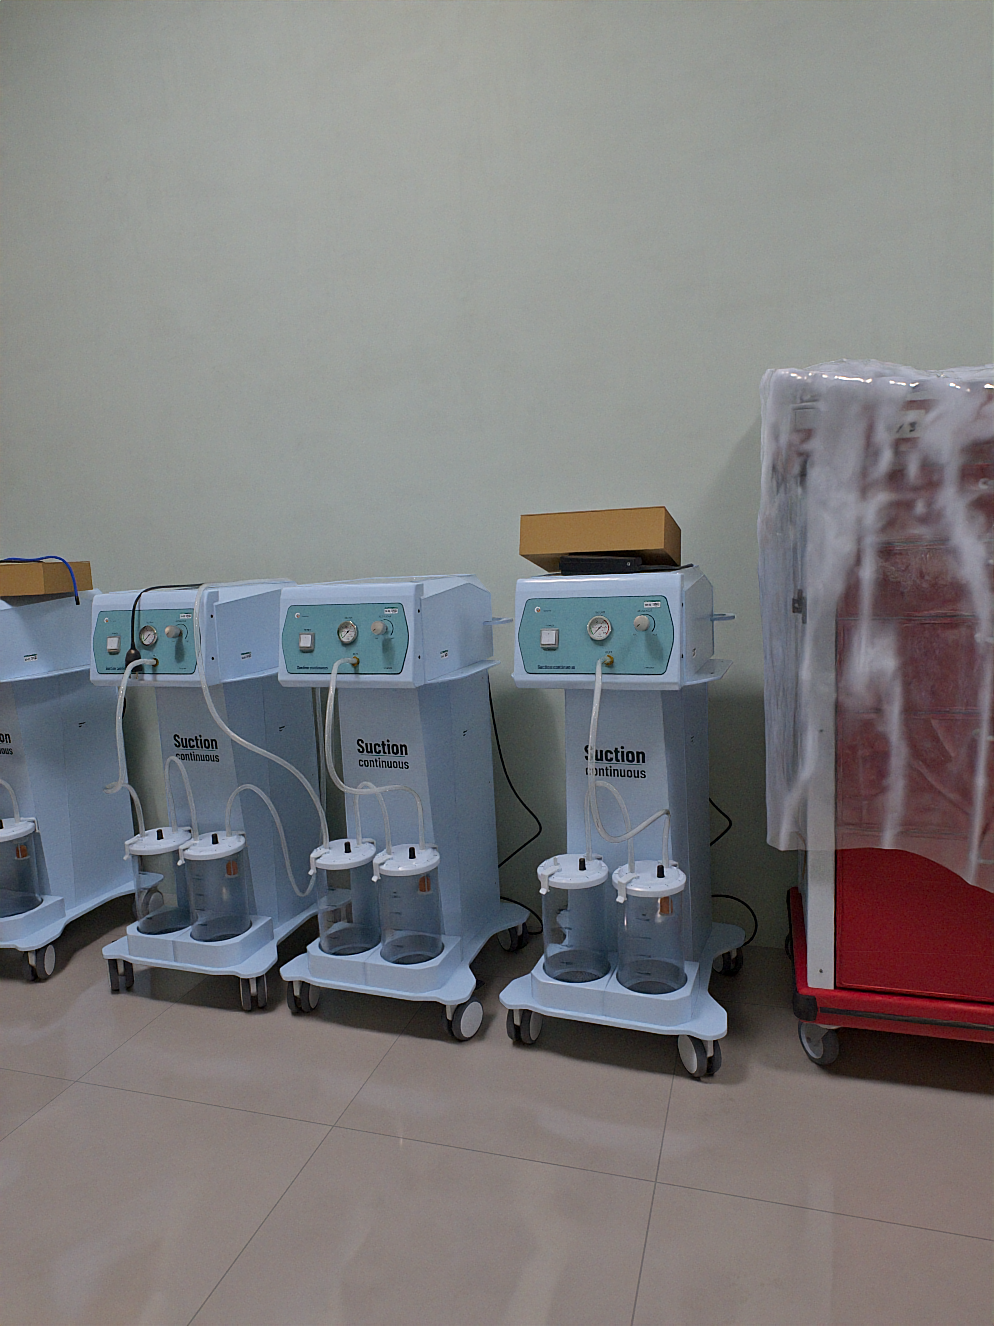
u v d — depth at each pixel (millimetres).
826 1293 1190
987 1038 1534
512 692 2311
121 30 2379
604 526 1695
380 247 2247
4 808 2329
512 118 2103
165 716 2111
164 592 1935
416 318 2245
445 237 2193
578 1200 1381
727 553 2097
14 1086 1759
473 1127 1567
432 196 2188
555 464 2191
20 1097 1721
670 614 1563
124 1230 1363
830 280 1947
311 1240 1325
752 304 2002
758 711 2128
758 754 2142
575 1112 1595
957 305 1881
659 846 1775
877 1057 1719
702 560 2117
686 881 1836
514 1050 1802
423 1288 1229
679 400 2080
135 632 1945
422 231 2208
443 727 1974
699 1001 1741
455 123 2145
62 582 2220
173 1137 1579
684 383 2071
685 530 2119
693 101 1979
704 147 1986
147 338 2491
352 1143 1540
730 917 2221
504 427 2217
